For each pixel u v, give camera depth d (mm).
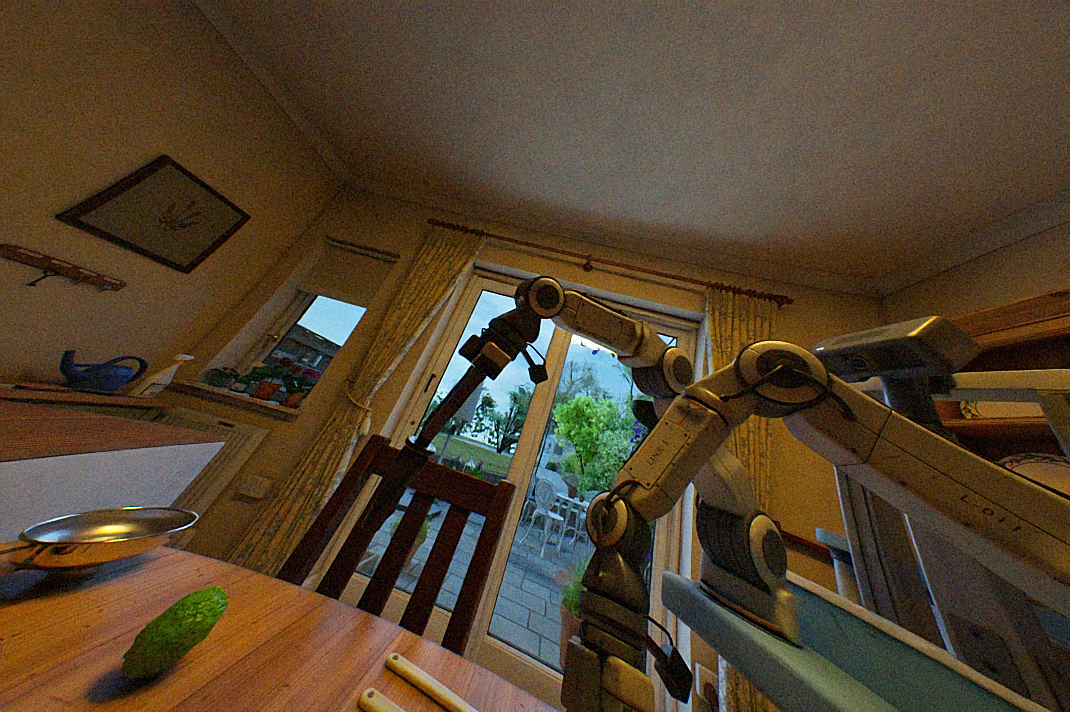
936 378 557
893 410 361
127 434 1125
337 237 2728
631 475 399
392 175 2786
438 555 669
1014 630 419
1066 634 506
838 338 622
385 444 810
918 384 544
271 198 2475
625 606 322
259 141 2341
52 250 1776
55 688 389
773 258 2331
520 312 425
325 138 2664
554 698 1647
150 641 390
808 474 1831
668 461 381
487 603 1790
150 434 1171
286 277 2550
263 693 400
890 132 1562
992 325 1555
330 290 2578
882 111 1506
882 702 440
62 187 1759
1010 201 1735
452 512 711
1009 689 413
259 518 1712
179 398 2142
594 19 1465
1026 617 431
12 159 1665
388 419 2033
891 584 523
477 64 1768
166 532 535
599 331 487
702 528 571
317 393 2118
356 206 2888
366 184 2973
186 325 2231
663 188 2072
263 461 1948
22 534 498
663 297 2366
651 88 1613
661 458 389
